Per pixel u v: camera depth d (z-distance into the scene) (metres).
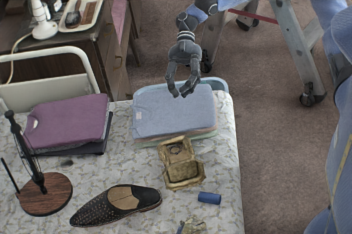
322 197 2.322
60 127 1.909
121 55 2.579
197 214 1.649
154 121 1.898
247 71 3.016
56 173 1.833
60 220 1.705
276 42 3.171
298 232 2.213
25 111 2.216
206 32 2.915
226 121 1.931
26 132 1.943
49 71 2.229
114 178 1.804
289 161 2.500
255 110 2.780
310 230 2.001
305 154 2.515
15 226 1.712
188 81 1.837
